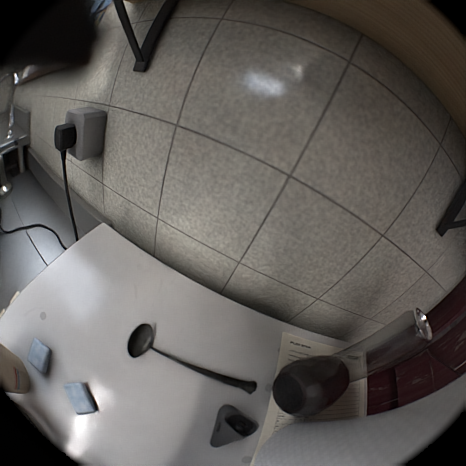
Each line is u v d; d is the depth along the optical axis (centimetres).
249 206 21.9
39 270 21.0
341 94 12.9
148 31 11.5
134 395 10.5
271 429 11.4
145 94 17.4
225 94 16.0
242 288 29.8
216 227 24.8
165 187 23.7
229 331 22.2
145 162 22.5
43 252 24.3
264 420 12.5
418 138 11.8
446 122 8.7
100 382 9.5
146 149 21.5
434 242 16.1
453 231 14.0
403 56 6.7
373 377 28.9
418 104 9.8
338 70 11.6
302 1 6.9
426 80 6.9
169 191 23.9
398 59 7.9
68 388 5.8
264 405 14.4
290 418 13.1
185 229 26.5
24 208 26.1
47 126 24.4
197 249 27.9
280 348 22.4
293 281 26.1
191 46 13.3
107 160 24.2
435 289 19.2
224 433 9.2
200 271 30.4
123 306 18.4
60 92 18.5
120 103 18.6
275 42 11.7
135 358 14.2
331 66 11.6
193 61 14.4
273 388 15.3
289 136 16.7
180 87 16.3
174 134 19.6
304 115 15.2
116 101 18.5
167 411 10.5
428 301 20.9
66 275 16.4
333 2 5.2
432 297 20.2
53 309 12.0
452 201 12.6
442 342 15.5
